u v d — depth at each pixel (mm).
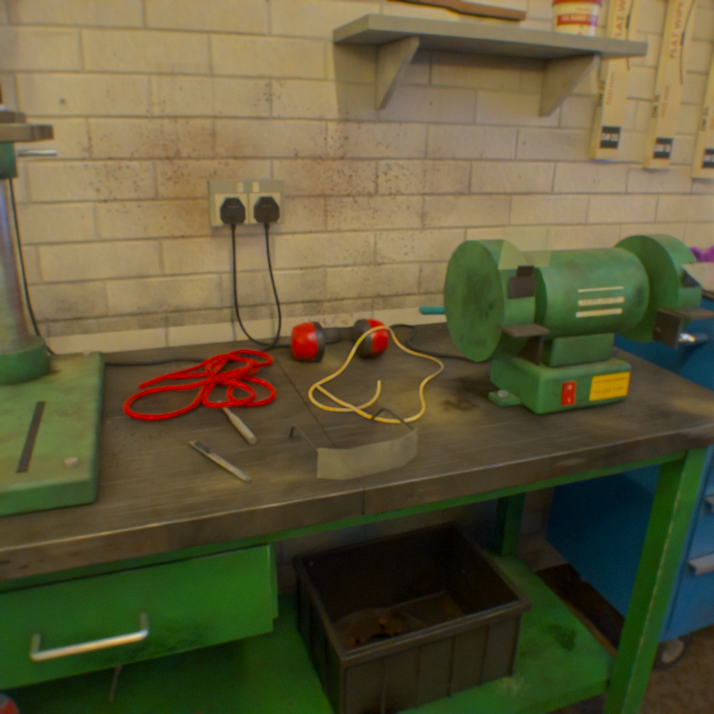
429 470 811
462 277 951
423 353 1230
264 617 843
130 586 757
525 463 843
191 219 1215
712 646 1598
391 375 1125
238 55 1145
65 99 1073
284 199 1224
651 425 947
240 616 829
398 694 1162
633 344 1389
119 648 781
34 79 1047
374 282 1392
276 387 1062
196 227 1223
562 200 1487
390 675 1136
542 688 1241
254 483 772
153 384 1063
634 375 1147
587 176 1489
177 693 1213
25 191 1100
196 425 920
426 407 997
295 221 1286
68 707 1170
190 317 1278
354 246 1348
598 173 1497
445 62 1281
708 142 1545
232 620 826
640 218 1585
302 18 1161
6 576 646
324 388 1062
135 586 760
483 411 986
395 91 1267
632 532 1444
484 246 889
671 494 1067
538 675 1273
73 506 714
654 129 1482
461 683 1221
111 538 673
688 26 1406
